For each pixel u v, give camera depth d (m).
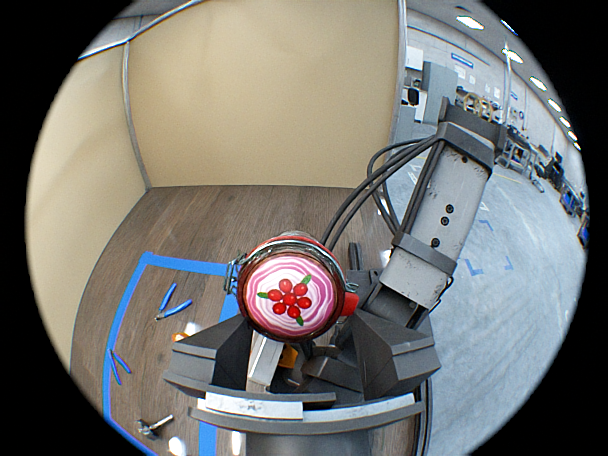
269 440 0.051
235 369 0.104
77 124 0.295
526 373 0.451
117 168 0.622
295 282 0.145
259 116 0.669
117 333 0.349
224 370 0.088
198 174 0.830
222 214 0.721
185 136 0.711
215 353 0.082
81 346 0.237
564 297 0.703
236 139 0.727
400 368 0.077
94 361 0.233
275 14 0.414
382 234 0.656
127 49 0.360
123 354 0.310
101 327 0.339
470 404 0.574
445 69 3.513
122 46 0.317
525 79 2.281
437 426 0.545
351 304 0.163
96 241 0.521
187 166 0.803
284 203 0.767
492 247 1.538
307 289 0.145
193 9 0.339
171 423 0.211
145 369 0.304
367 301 0.185
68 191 0.337
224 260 0.574
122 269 0.513
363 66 0.533
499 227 1.752
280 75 0.571
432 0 1.514
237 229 0.667
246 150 0.758
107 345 0.305
